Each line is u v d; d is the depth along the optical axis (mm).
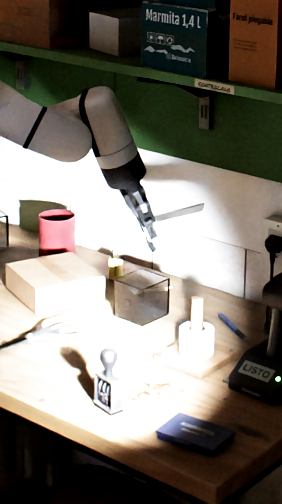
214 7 1913
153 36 1990
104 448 1747
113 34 2110
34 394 1868
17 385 1897
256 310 2229
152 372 1957
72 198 2572
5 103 1813
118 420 1792
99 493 2017
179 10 1945
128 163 1952
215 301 2267
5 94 1820
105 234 2526
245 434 1760
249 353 1926
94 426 1771
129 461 1717
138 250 2471
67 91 2516
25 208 2676
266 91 1851
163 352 1999
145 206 1955
